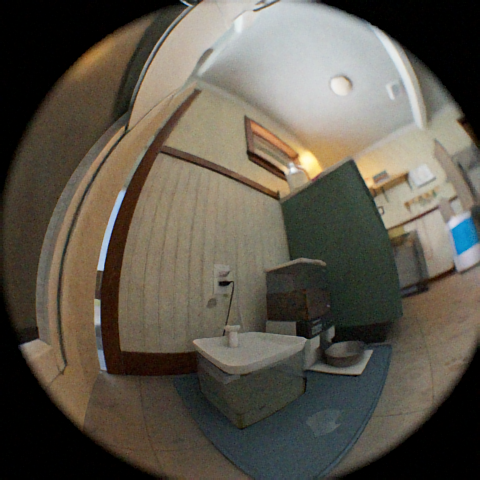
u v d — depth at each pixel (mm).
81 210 135
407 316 487
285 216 955
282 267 536
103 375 179
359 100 1092
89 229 218
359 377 222
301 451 57
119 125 176
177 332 413
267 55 762
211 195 684
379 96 878
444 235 833
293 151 1703
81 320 165
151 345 345
